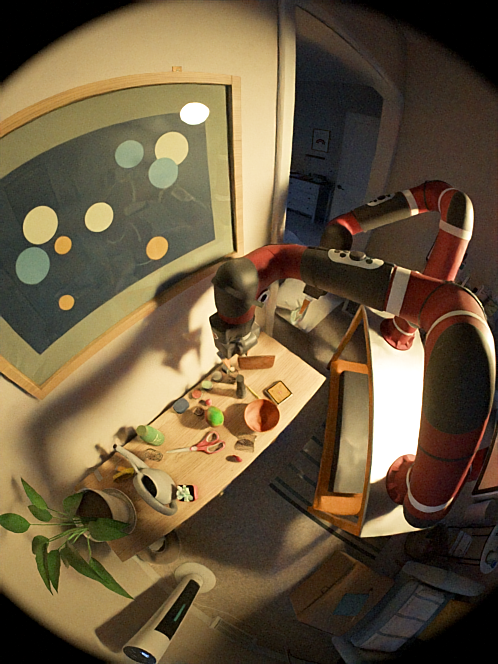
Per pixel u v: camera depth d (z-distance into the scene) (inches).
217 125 10.67
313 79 62.24
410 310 11.31
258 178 17.65
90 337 14.28
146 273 15.35
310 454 52.35
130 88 5.25
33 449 13.36
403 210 18.94
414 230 50.42
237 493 46.61
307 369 33.52
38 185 5.66
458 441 6.05
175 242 15.62
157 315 19.51
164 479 21.12
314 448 53.30
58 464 17.27
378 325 39.00
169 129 8.90
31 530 13.10
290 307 71.17
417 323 11.51
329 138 94.33
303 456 52.13
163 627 8.61
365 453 42.83
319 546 36.19
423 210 17.87
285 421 28.65
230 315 17.05
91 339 14.45
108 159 7.84
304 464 50.76
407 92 19.45
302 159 119.56
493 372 4.90
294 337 76.22
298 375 32.93
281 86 10.22
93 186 8.34
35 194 5.83
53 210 7.32
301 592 24.67
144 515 20.00
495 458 8.03
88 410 18.28
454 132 19.27
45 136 4.01
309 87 70.71
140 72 4.61
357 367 61.69
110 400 20.34
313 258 15.30
